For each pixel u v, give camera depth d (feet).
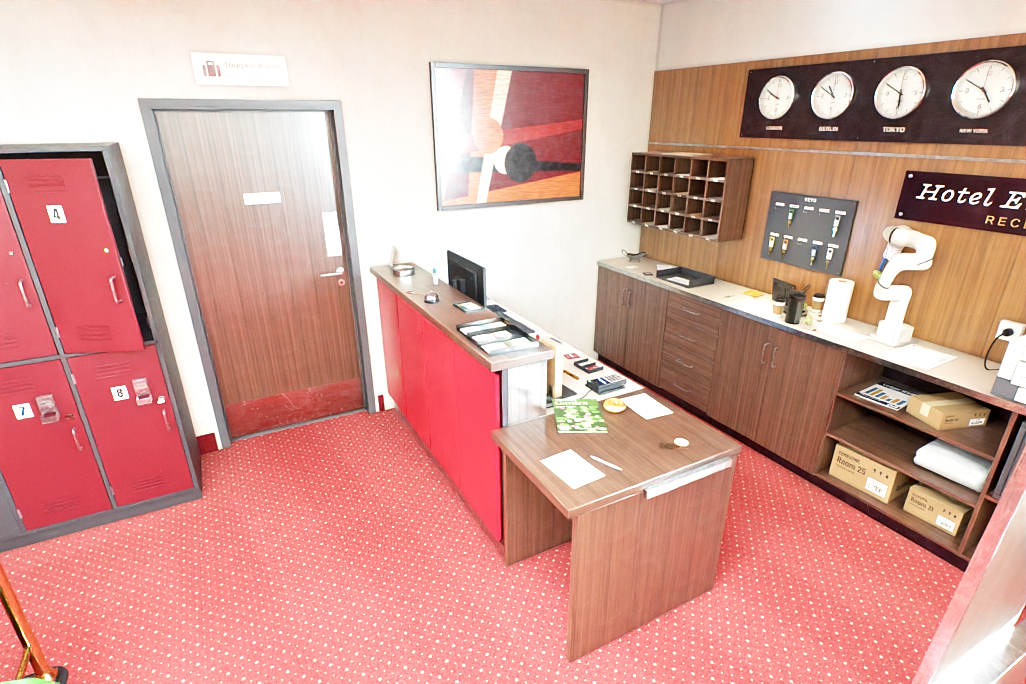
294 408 12.710
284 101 10.248
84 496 9.316
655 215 13.700
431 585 8.420
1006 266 8.413
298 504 10.203
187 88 9.524
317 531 9.532
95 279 8.096
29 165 7.444
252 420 12.341
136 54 9.054
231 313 11.375
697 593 8.170
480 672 7.096
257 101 10.047
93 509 9.453
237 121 10.282
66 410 8.761
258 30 9.719
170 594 8.282
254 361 11.925
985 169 8.410
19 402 8.431
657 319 13.443
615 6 12.766
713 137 12.679
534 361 7.629
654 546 7.216
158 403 9.367
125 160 9.460
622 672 7.089
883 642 7.485
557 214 13.949
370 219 11.773
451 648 7.418
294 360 12.332
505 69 11.949
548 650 7.385
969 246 8.777
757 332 10.954
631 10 12.992
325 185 11.389
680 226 13.541
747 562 8.837
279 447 11.980
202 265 10.823
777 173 11.449
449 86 11.561
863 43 9.617
